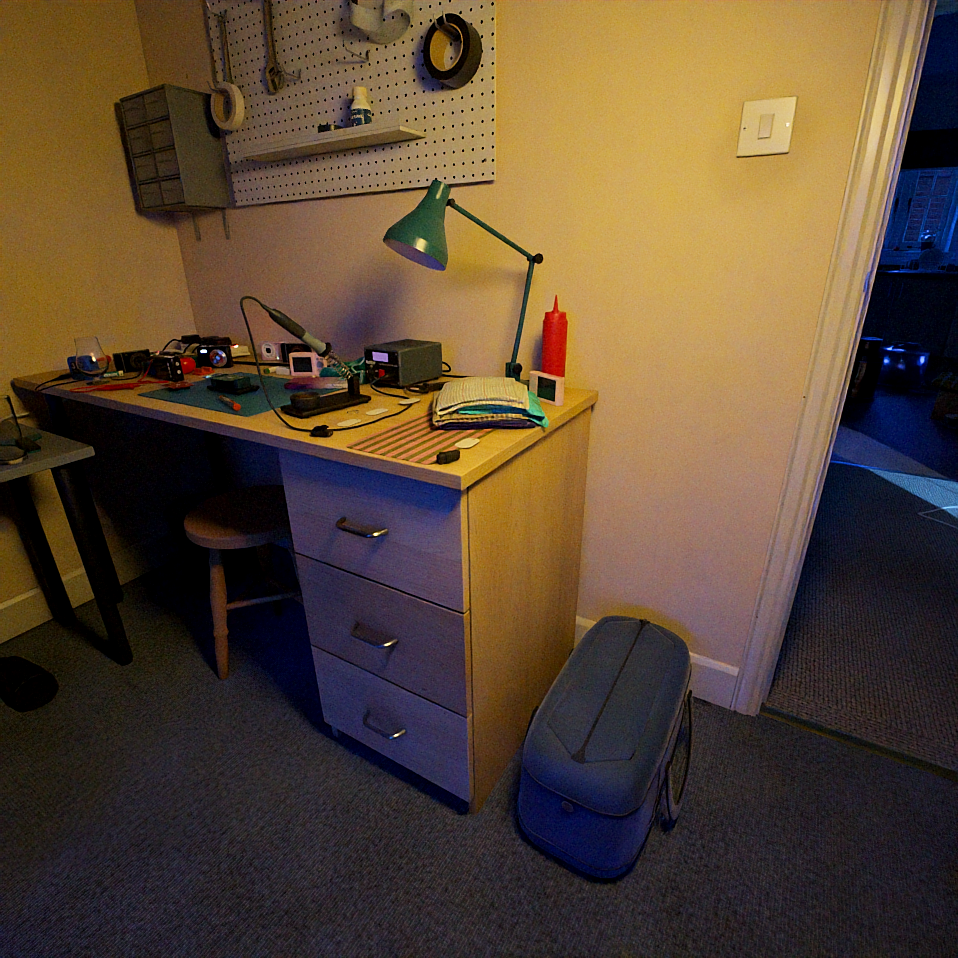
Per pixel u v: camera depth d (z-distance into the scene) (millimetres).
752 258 982
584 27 989
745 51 881
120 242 1654
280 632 1609
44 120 1424
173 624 1647
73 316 1584
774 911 898
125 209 1647
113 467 1769
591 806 884
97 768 1172
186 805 1092
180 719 1302
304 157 1395
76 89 1471
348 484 892
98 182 1568
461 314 1340
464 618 860
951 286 4794
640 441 1215
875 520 2234
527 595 1081
